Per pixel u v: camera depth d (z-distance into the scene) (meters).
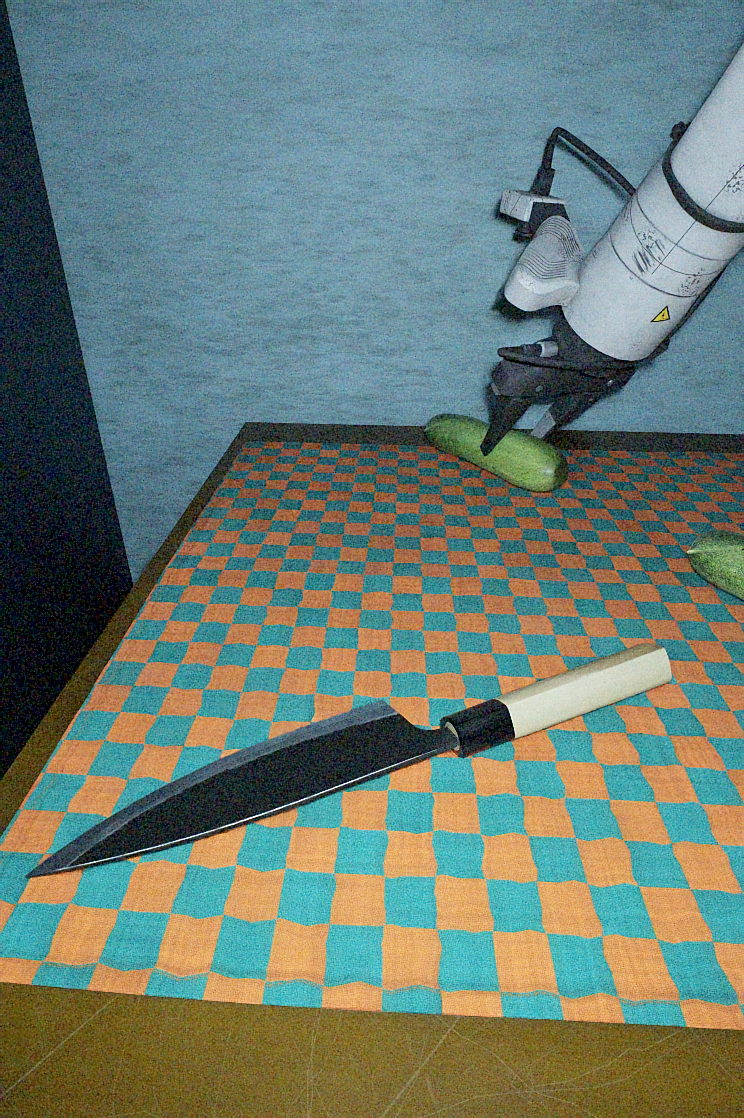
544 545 0.467
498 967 0.214
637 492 0.549
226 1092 0.185
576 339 0.428
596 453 0.629
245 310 0.656
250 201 0.605
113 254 0.635
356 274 0.633
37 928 0.223
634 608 0.397
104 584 0.758
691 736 0.304
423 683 0.335
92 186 0.605
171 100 0.567
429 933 0.223
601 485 0.562
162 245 0.628
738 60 0.279
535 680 0.339
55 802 0.269
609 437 0.674
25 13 0.540
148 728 0.306
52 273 0.624
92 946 0.218
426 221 0.606
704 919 0.228
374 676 0.340
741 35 0.524
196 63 0.552
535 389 0.461
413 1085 0.186
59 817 0.263
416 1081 0.187
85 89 0.565
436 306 0.645
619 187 0.584
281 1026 0.199
